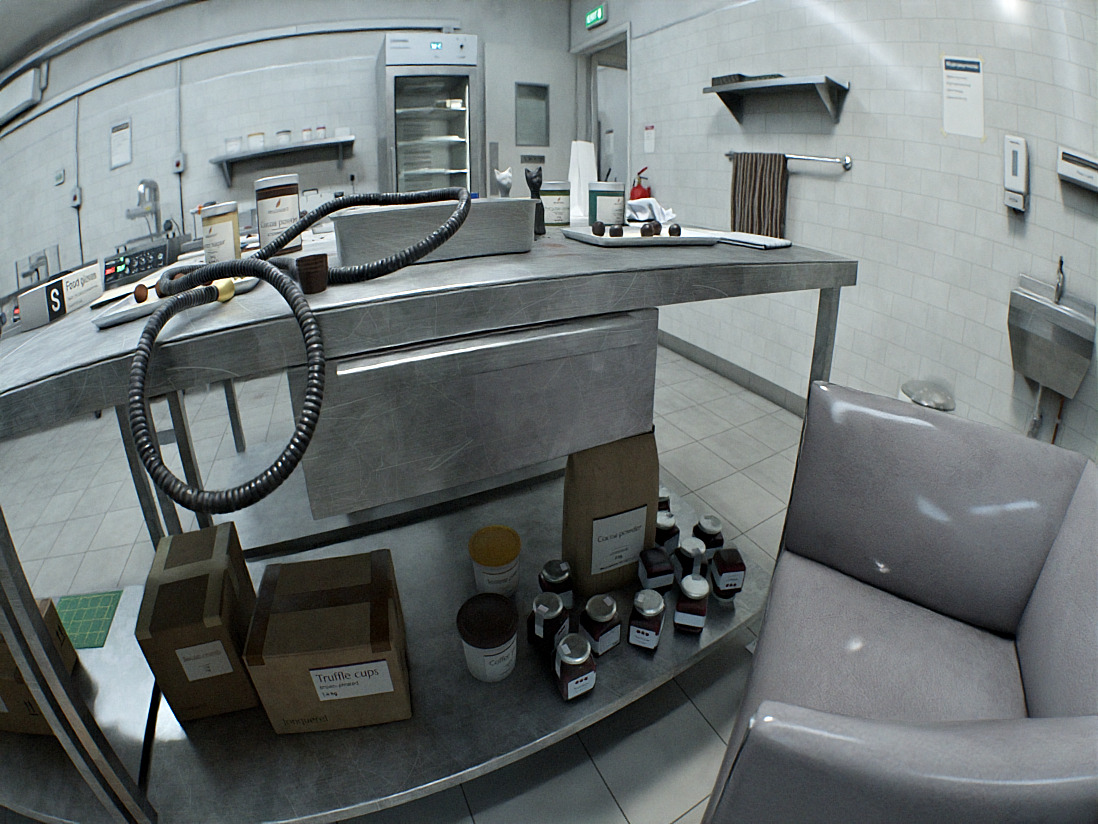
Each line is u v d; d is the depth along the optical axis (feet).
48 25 5.201
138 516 5.150
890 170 5.633
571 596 3.443
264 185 2.680
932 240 5.194
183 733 2.169
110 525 4.840
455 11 11.813
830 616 2.071
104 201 8.458
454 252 2.103
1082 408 3.137
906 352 5.891
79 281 2.140
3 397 0.825
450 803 2.759
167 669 2.130
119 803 1.408
